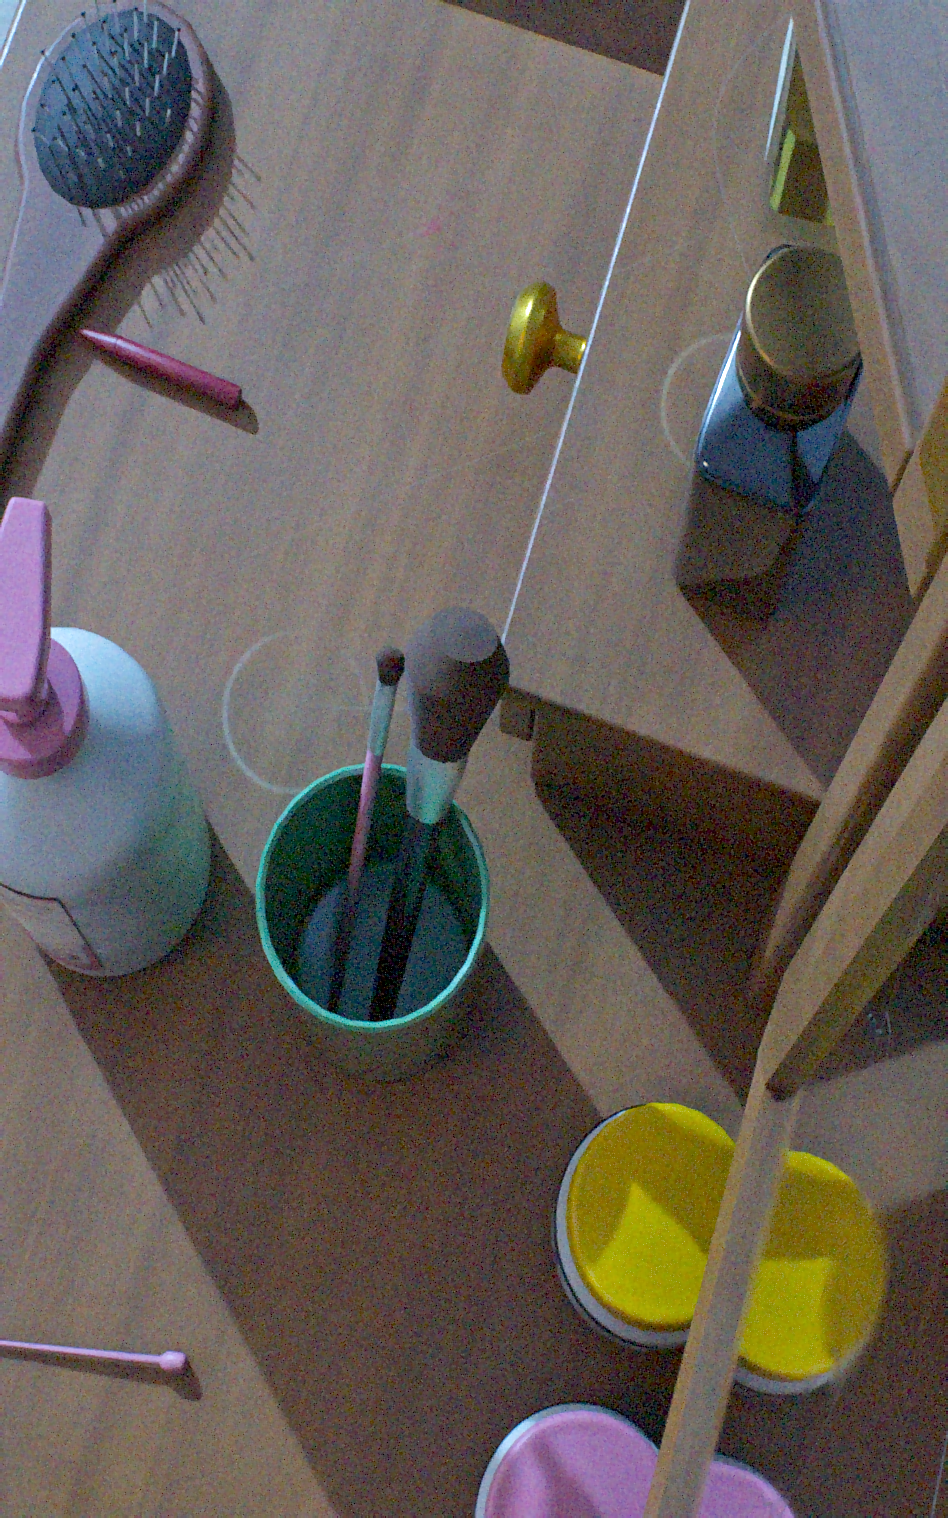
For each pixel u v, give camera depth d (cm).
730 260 73.7
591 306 83.7
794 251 61.1
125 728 66.1
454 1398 74.2
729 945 77.8
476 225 84.5
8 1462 73.7
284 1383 74.3
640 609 70.8
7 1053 77.0
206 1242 75.4
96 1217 75.6
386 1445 73.8
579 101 85.8
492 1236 75.4
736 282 73.5
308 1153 76.1
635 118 85.6
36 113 84.4
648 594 70.9
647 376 72.7
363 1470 73.6
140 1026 77.2
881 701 54.1
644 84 85.9
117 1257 75.3
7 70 86.2
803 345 60.4
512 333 77.0
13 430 81.8
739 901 78.2
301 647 80.5
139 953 75.3
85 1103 76.6
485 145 85.3
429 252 84.2
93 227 83.3
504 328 83.5
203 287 83.9
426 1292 75.0
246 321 83.6
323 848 74.4
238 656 80.4
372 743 68.1
